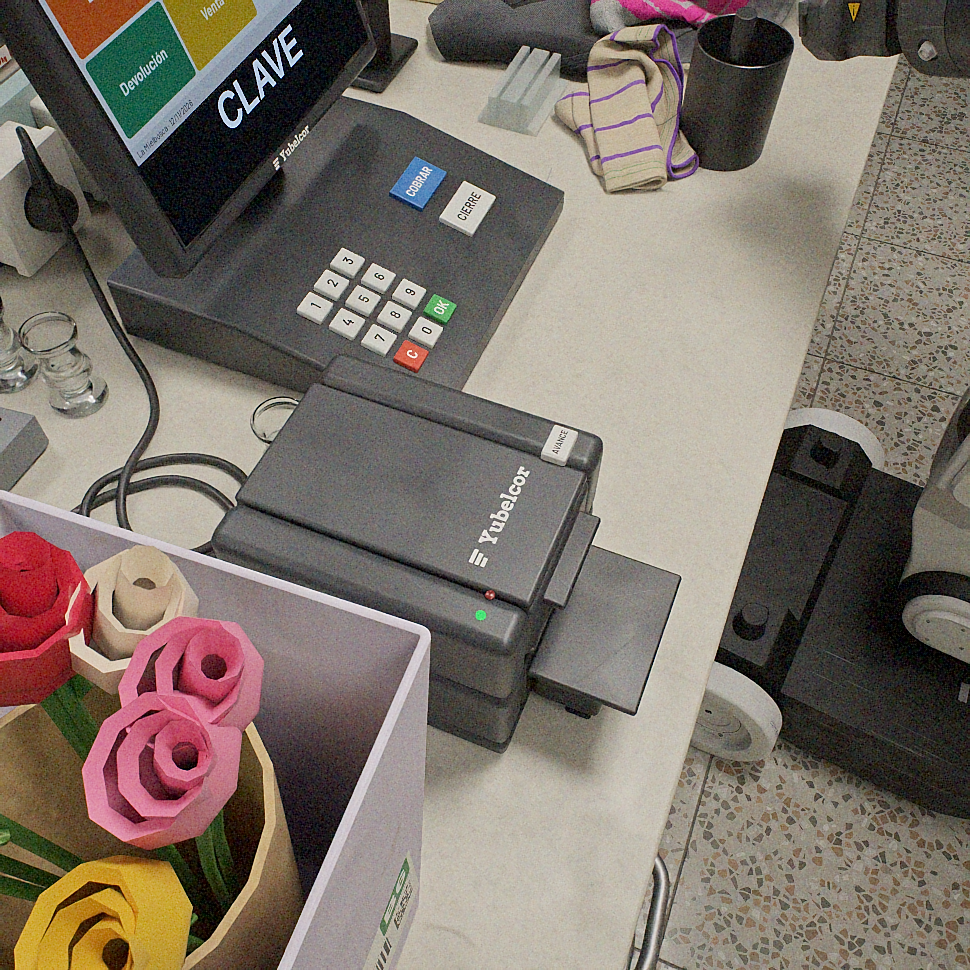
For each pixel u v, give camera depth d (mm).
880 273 2120
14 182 731
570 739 574
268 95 695
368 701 333
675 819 1438
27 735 310
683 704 587
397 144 811
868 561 1499
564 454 515
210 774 188
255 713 208
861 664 1400
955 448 1142
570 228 838
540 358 750
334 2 747
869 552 1509
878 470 1600
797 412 1665
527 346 757
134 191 605
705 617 621
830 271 809
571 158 894
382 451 522
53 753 324
